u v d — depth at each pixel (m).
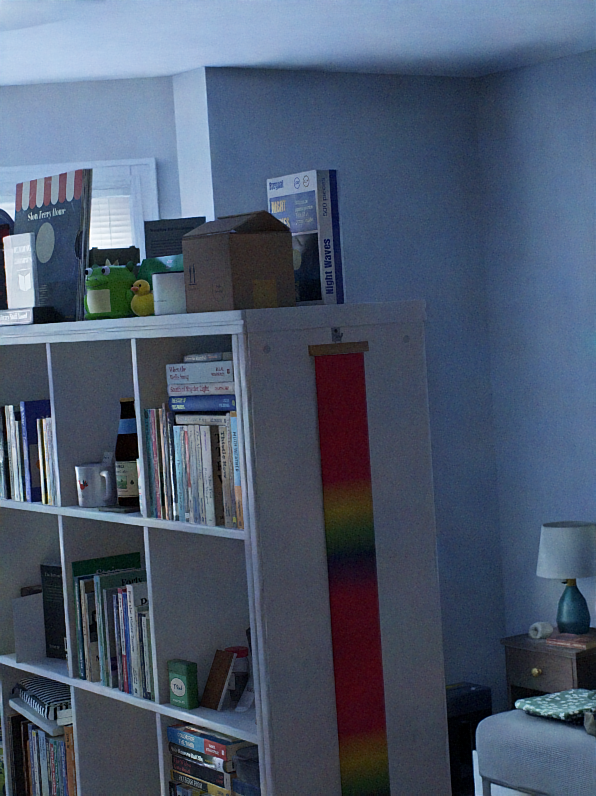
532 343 6.436
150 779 3.497
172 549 3.118
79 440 3.397
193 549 3.145
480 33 5.533
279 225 2.914
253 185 5.986
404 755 2.963
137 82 6.044
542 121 6.296
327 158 6.175
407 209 6.395
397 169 6.366
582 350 6.218
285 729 2.814
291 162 6.082
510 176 6.463
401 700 2.958
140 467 3.091
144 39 5.244
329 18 5.075
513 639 6.039
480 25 5.375
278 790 2.806
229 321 2.793
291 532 2.819
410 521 2.968
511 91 6.422
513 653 6.030
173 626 3.120
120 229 6.108
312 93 6.135
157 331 2.984
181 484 2.989
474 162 6.589
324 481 2.849
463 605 6.567
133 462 3.220
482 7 5.052
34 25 4.892
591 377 6.190
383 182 6.327
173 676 3.082
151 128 6.053
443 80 6.496
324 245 2.921
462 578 6.564
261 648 2.792
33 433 3.506
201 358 2.964
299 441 2.828
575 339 6.243
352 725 2.885
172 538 3.118
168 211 6.068
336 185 2.933
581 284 6.195
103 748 3.432
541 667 5.914
